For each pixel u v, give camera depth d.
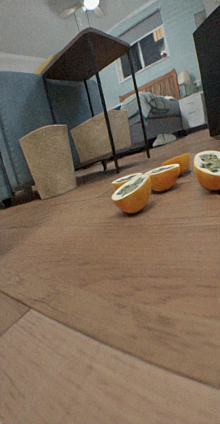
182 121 3.491
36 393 0.087
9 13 2.579
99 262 0.190
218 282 0.117
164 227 0.216
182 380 0.074
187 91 3.593
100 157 0.952
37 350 0.113
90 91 1.395
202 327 0.094
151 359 0.088
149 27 3.556
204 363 0.077
